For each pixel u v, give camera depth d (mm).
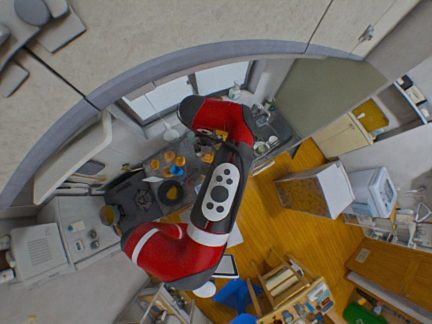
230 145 185
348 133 1081
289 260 1200
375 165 844
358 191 868
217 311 944
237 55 106
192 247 157
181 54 81
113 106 353
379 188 636
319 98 525
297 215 1417
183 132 760
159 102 549
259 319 486
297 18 65
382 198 605
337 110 459
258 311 586
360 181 897
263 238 1338
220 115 228
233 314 917
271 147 740
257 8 53
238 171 185
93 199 700
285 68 551
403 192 519
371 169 864
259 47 101
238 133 205
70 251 314
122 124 411
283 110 873
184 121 263
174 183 745
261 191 1538
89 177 510
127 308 505
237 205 172
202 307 971
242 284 1106
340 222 1323
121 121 394
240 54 105
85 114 74
